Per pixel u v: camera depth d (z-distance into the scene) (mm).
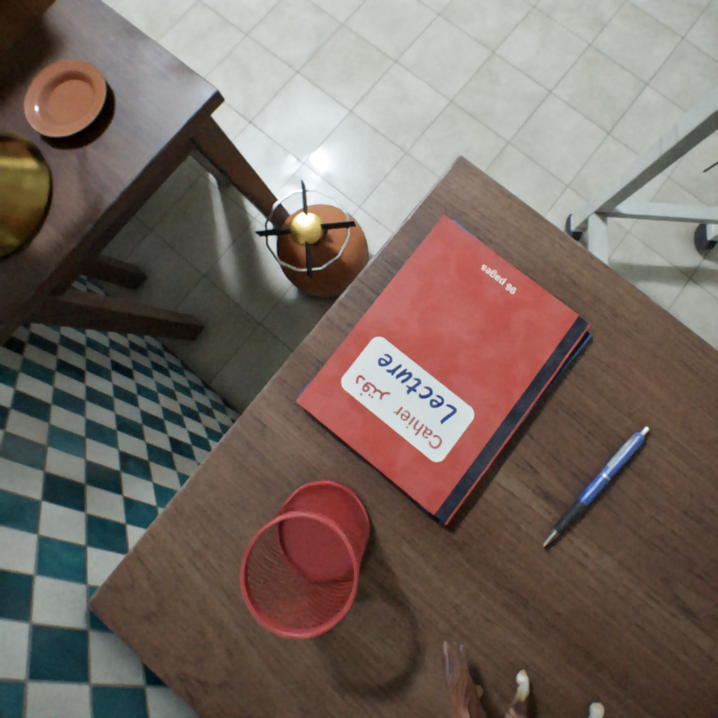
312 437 421
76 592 417
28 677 327
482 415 408
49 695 327
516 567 401
